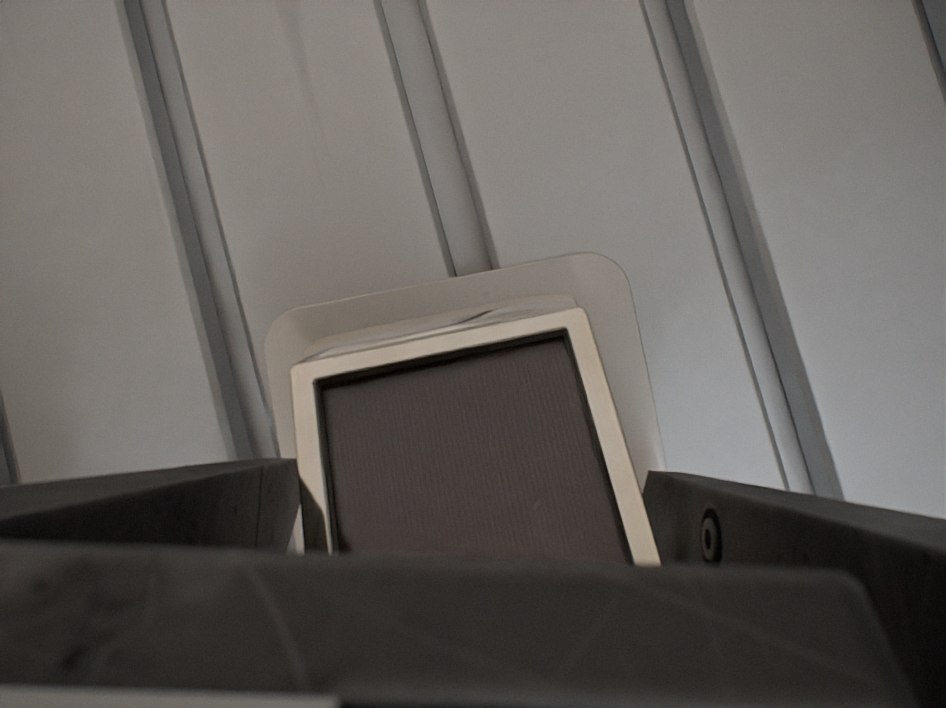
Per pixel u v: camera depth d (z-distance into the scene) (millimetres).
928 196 149
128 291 154
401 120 154
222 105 156
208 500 90
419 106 166
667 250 151
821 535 67
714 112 155
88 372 153
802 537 71
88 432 152
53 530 56
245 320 153
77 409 153
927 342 148
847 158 150
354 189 154
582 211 152
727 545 92
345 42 156
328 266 153
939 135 150
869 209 150
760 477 147
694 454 148
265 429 163
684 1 155
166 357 153
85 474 152
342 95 155
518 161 153
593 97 153
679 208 151
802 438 156
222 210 154
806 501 84
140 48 162
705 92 157
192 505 84
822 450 148
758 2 153
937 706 50
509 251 152
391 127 154
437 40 155
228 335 165
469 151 153
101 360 153
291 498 131
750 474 147
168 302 153
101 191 155
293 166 154
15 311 155
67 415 153
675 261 150
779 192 150
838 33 152
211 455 151
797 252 150
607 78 153
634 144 152
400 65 167
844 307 149
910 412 147
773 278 150
